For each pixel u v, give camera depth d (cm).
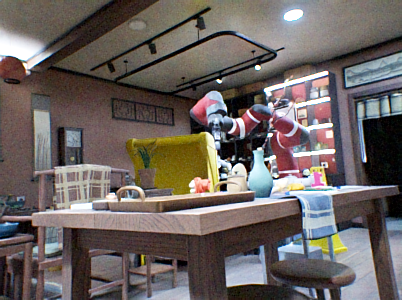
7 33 419.5
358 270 297.4
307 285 120.5
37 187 490.7
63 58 463.8
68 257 108.1
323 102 568.7
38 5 361.4
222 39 460.4
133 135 624.3
